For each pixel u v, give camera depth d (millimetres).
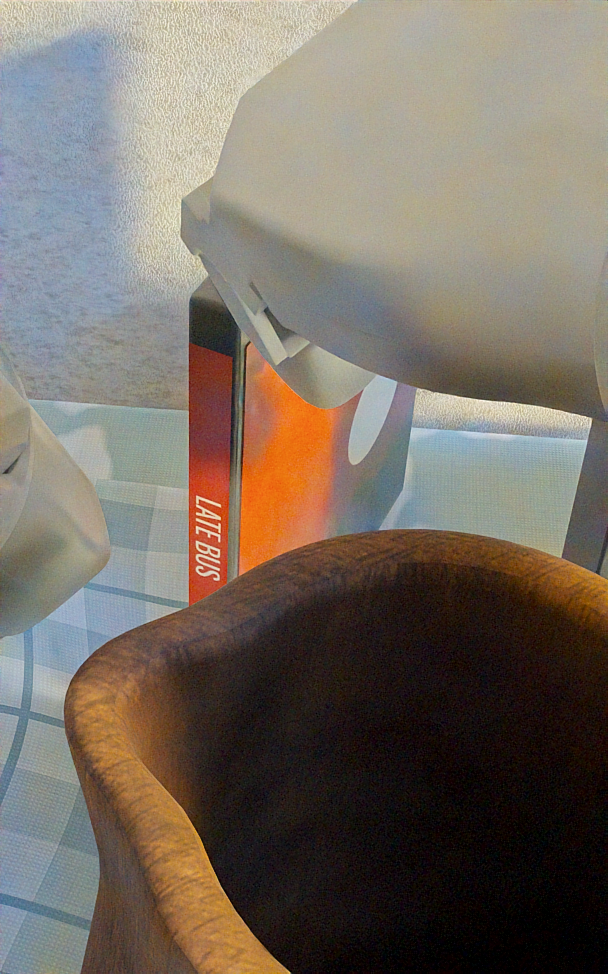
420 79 208
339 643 281
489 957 369
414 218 194
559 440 564
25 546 295
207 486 368
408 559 273
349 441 447
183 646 253
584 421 629
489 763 316
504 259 186
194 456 363
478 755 315
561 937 348
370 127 206
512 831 333
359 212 200
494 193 187
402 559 273
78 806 444
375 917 372
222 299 331
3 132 554
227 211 225
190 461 365
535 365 195
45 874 428
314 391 315
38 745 458
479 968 373
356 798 332
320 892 363
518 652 286
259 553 401
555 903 342
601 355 174
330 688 292
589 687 283
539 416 629
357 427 450
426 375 212
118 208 573
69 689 244
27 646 485
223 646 257
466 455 554
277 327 301
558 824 319
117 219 576
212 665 258
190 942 217
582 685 284
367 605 276
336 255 203
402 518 530
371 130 205
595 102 186
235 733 279
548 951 355
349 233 201
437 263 192
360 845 351
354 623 279
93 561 324
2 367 266
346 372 314
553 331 187
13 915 419
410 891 365
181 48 526
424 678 297
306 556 268
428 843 349
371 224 198
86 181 566
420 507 534
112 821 233
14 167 564
